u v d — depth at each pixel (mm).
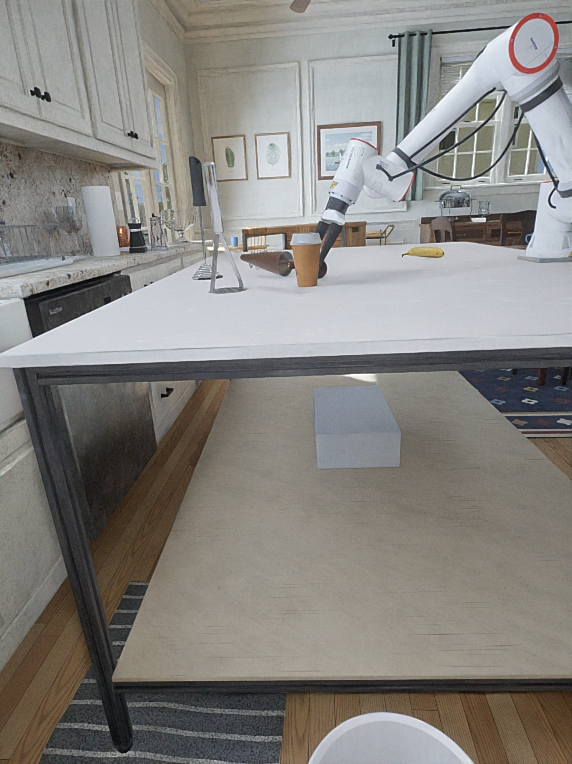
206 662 891
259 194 5157
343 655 891
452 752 696
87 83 2028
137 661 900
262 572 1110
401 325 690
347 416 1626
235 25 4580
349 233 3300
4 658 1021
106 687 890
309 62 4659
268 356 627
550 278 1055
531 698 1019
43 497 1178
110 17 2250
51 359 637
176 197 4610
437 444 1673
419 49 4492
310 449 1684
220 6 4410
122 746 948
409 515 1291
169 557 1176
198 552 1188
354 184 1161
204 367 653
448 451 1621
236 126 4933
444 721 982
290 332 682
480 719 983
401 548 1166
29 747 973
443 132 1198
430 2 4385
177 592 1063
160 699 1052
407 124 4747
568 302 790
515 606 980
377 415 1622
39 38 1666
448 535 1204
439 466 1529
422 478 1466
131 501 1822
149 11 3743
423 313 763
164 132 4361
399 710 1009
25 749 970
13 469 1066
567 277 1057
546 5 4366
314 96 4783
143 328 758
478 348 614
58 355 635
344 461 1539
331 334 659
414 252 1691
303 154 4982
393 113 4786
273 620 976
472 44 4520
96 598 828
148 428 1860
